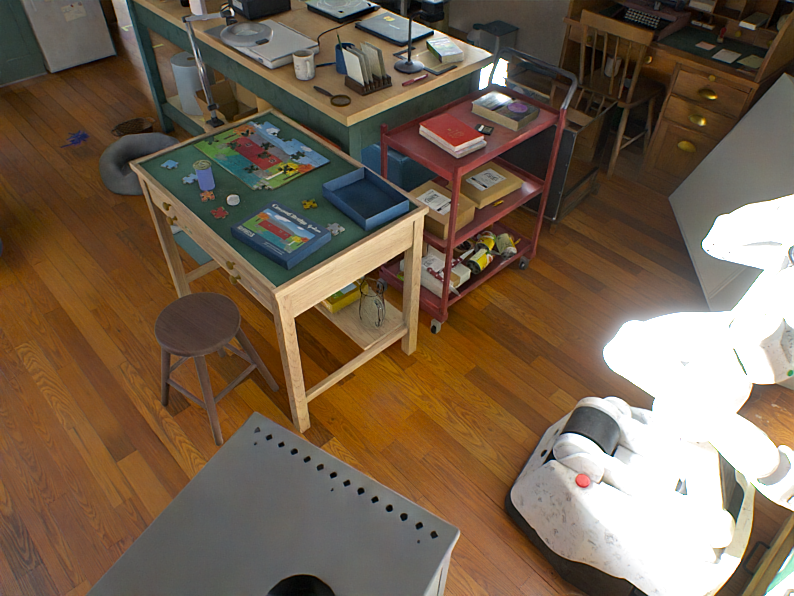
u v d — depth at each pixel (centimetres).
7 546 200.2
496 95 249.2
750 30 308.6
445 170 212.9
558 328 272.1
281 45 259.8
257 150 233.0
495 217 250.9
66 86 434.2
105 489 214.9
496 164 274.4
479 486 217.2
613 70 325.1
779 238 140.0
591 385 249.7
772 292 113.1
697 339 112.2
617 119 398.2
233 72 285.3
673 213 334.0
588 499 173.9
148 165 225.9
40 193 341.3
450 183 264.6
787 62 296.8
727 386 134.3
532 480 191.0
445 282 247.5
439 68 256.0
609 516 170.4
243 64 264.6
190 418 236.3
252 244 191.0
